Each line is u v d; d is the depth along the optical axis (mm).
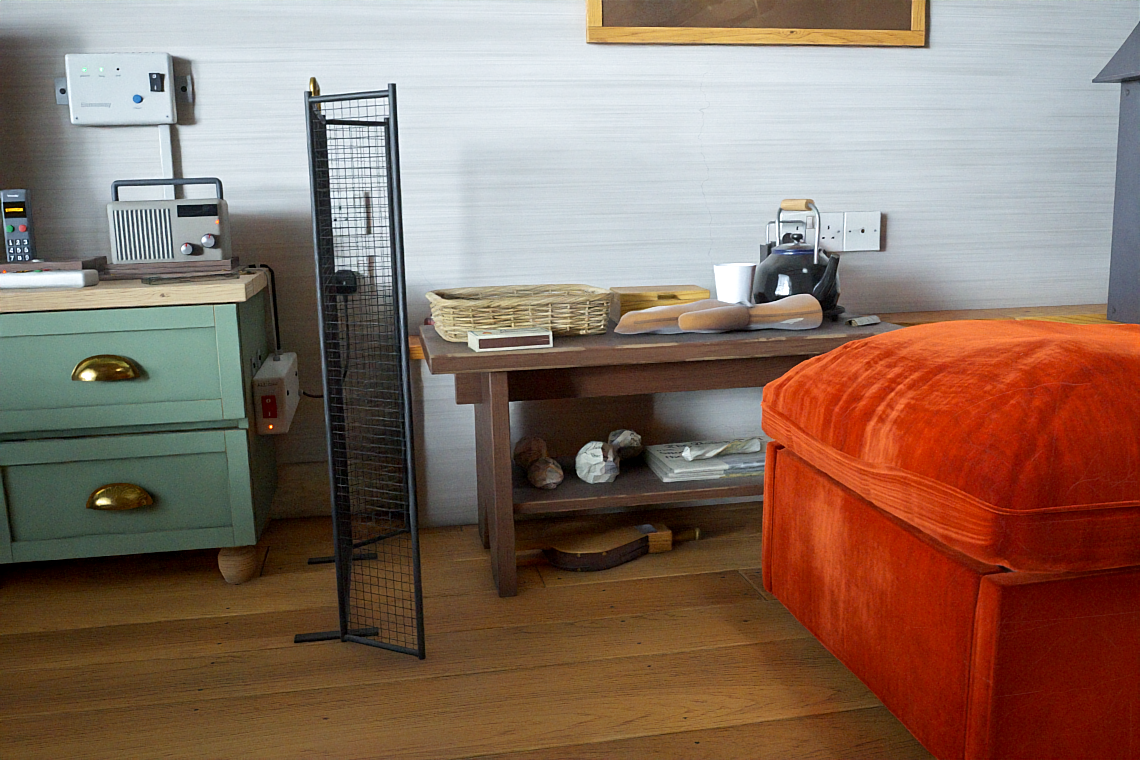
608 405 2069
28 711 1323
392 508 2156
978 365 1128
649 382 1827
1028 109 2284
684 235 2187
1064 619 987
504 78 2061
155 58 1900
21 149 1919
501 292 1912
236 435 1673
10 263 1744
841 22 2148
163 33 1929
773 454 1530
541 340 1613
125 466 1657
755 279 1905
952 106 2249
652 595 1674
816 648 1464
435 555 1885
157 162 1968
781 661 1426
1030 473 944
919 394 1155
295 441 2111
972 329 1340
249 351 1755
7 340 1589
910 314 2266
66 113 1922
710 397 2108
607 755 1198
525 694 1350
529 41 2058
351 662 1454
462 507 2051
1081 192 2344
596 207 2142
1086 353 1057
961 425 1050
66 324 1594
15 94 1900
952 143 2265
